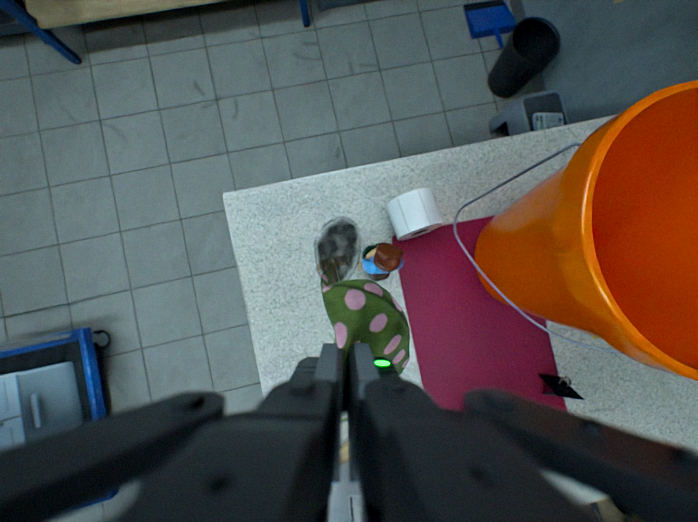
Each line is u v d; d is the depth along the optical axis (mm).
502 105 1544
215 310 1386
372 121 1497
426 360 480
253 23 1499
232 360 1374
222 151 1442
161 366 1354
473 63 1552
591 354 499
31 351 1171
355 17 1533
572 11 1251
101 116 1421
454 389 479
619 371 500
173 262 1390
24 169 1382
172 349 1362
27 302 1341
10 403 954
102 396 1213
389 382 53
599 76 1199
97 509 1296
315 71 1499
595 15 1161
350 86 1504
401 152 1494
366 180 498
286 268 480
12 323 1331
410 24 1548
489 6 1574
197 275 1393
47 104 1410
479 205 507
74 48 1437
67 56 1376
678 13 912
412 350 482
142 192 1406
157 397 1343
